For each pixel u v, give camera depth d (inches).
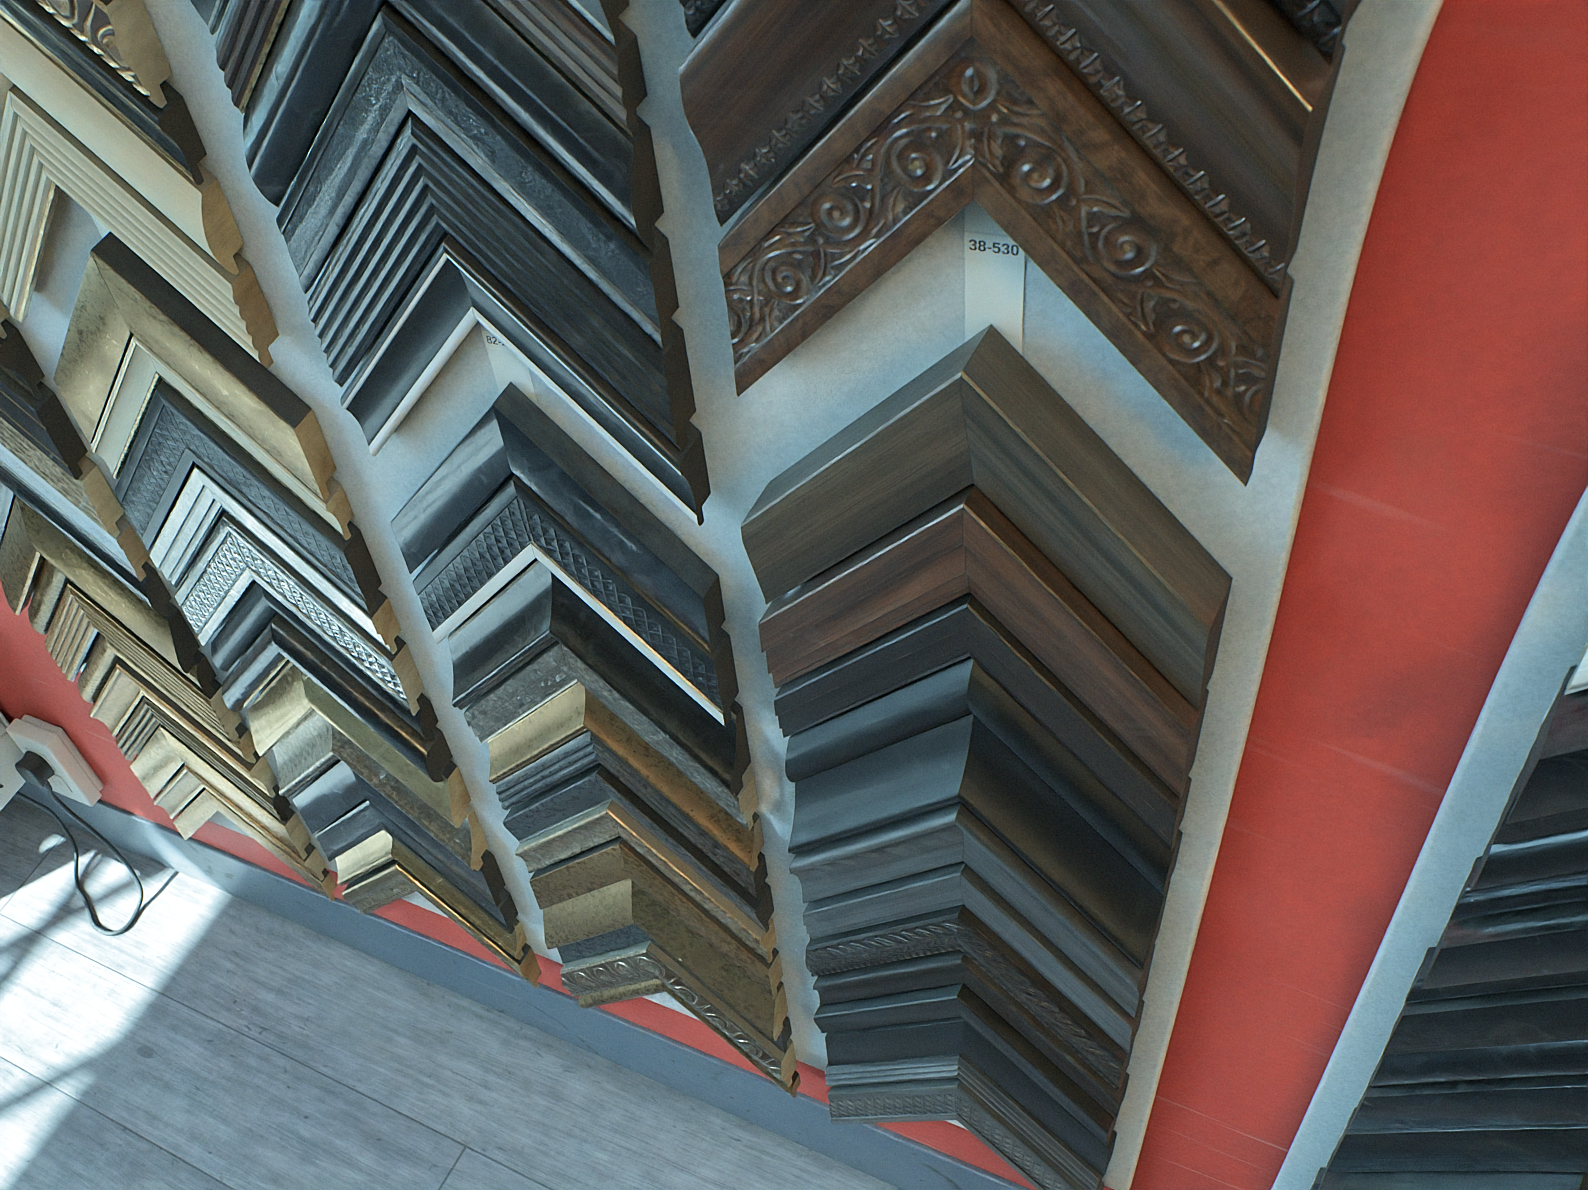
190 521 41.65
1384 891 29.05
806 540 28.28
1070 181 19.87
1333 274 19.69
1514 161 18.07
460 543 34.97
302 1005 66.84
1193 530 24.39
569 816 43.45
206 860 69.47
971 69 19.38
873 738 32.21
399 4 23.62
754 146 22.34
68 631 53.18
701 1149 57.58
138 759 60.04
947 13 18.93
